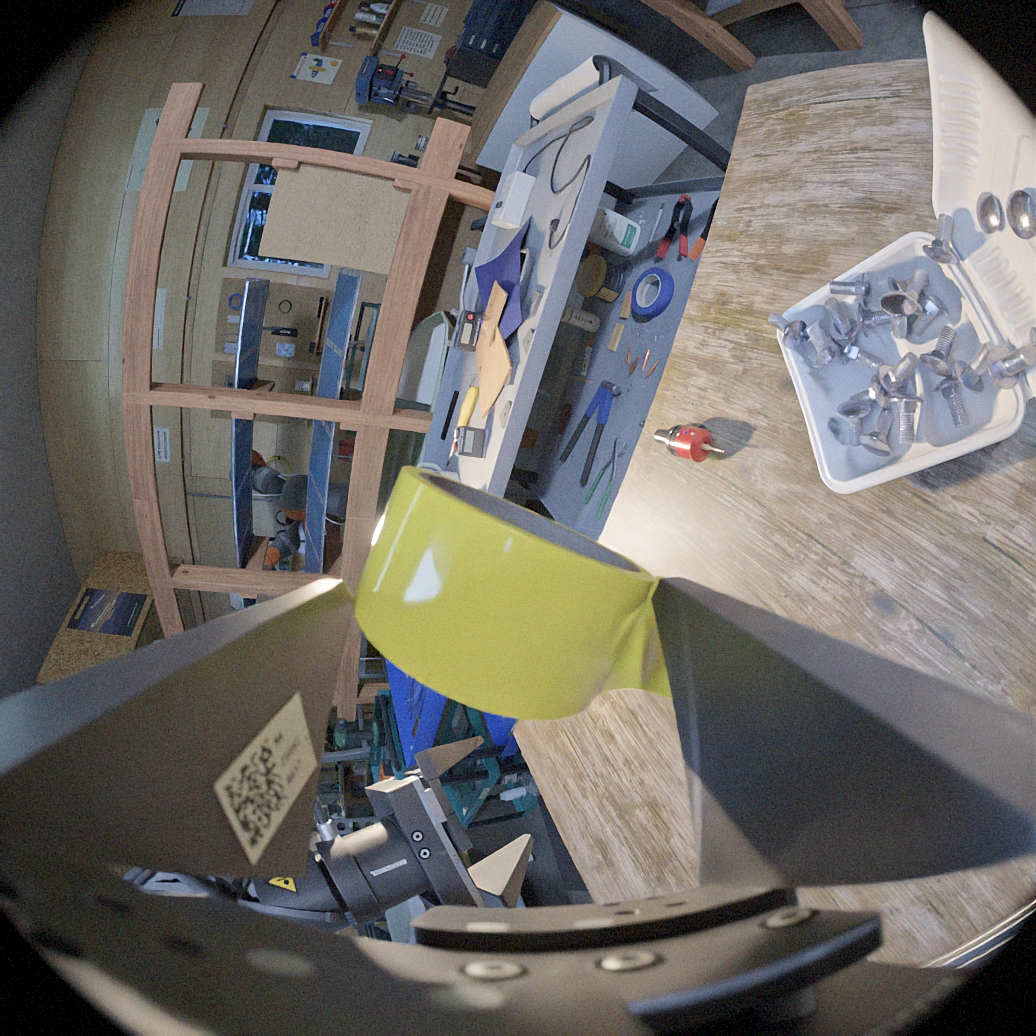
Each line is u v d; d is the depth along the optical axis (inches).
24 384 60.59
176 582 41.98
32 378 63.79
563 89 20.89
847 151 9.42
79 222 52.77
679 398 19.17
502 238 32.52
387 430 43.26
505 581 3.17
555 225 23.35
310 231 30.38
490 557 3.18
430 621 3.29
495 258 32.64
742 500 15.71
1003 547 6.53
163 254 70.57
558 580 3.20
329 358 45.59
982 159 3.43
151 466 34.37
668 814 16.64
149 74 38.76
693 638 3.14
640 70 37.77
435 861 7.61
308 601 3.24
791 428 13.69
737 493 15.96
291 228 29.52
